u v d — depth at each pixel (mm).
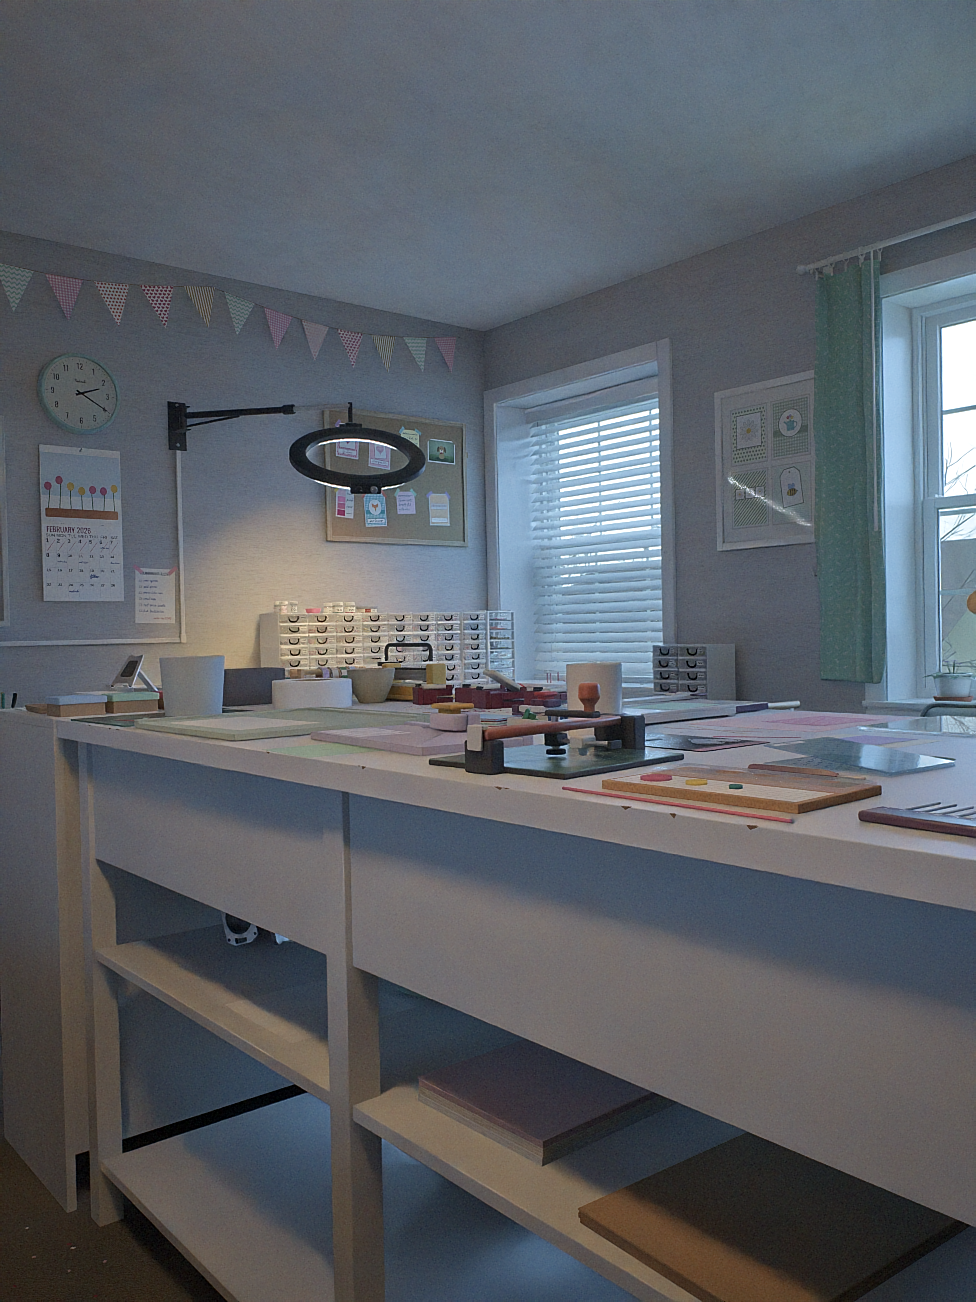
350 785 1178
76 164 3132
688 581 4074
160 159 3111
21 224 3574
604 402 4624
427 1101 1254
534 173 3260
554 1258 1594
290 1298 1511
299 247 3840
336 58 2586
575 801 905
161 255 3891
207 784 1551
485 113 2876
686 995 870
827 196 3482
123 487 3887
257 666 4228
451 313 4673
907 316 3530
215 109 2823
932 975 707
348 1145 1260
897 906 725
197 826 1581
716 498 3934
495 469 4916
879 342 3321
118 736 1705
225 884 1515
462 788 1024
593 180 3320
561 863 979
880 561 3315
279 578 4290
